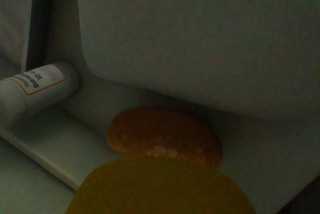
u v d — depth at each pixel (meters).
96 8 0.210
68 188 0.285
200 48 0.192
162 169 0.163
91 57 0.238
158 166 0.168
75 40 0.296
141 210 0.122
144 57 0.210
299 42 0.168
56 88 0.283
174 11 0.188
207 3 0.177
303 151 0.236
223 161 0.277
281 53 0.172
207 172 0.165
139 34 0.202
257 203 0.281
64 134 0.317
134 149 0.186
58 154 0.290
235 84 0.191
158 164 0.170
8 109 0.236
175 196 0.135
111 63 0.224
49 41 0.314
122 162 0.167
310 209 0.298
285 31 0.166
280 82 0.181
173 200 0.131
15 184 0.267
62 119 0.336
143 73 0.217
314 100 0.187
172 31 0.195
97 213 0.117
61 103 0.350
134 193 0.135
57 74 0.287
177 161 0.176
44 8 0.277
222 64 0.189
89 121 0.341
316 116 0.219
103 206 0.122
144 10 0.194
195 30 0.188
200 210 0.127
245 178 0.274
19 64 0.349
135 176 0.151
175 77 0.209
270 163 0.255
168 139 0.183
